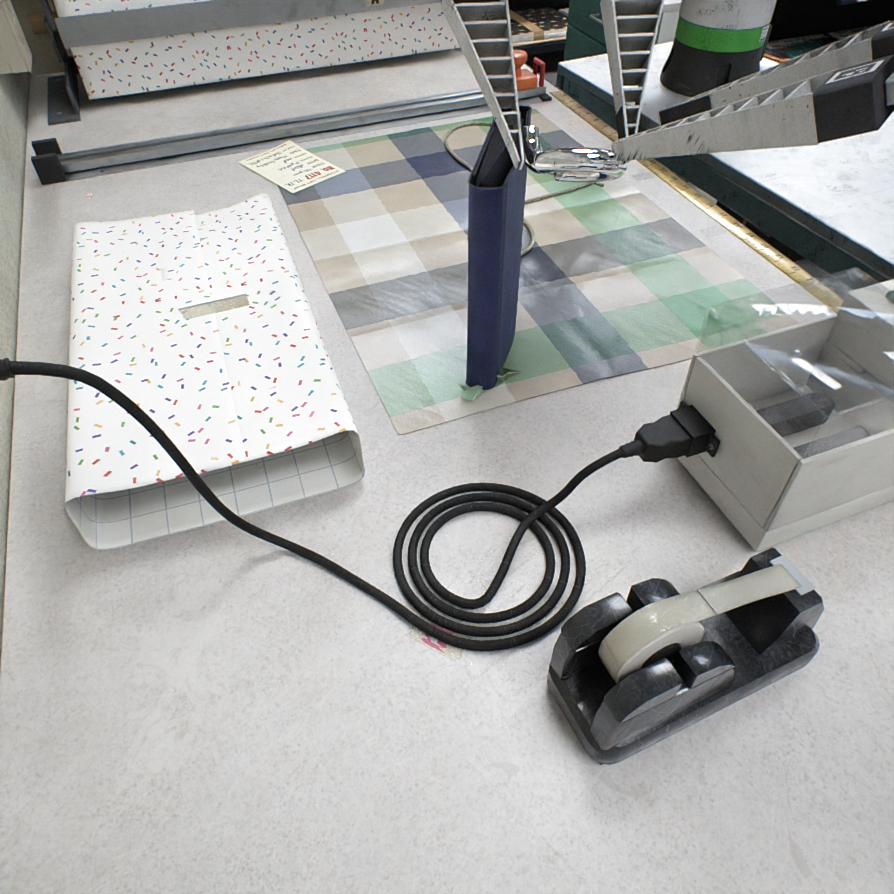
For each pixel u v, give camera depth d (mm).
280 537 503
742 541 513
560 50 3598
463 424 599
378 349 668
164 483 554
